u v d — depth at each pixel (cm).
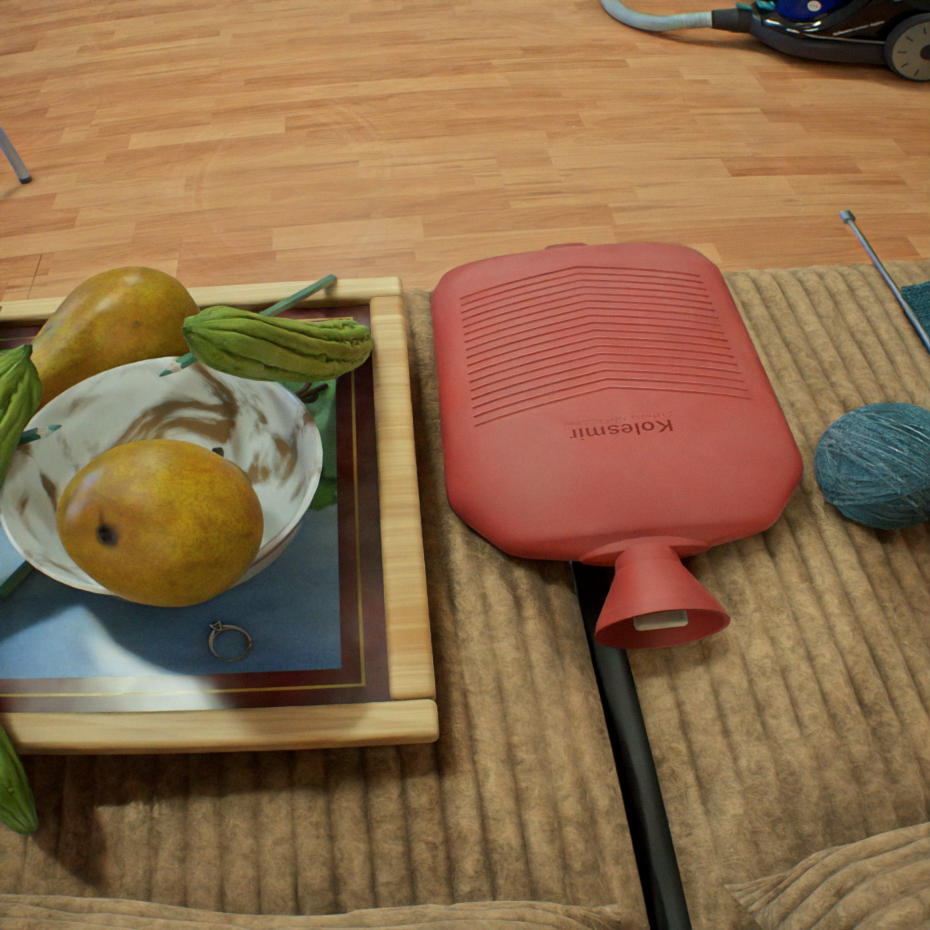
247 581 43.2
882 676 42.8
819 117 157.5
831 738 40.3
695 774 41.4
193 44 181.5
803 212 137.8
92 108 164.8
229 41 181.6
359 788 39.9
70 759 42.1
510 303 57.0
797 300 60.8
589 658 46.5
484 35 179.5
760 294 61.7
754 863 37.6
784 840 37.6
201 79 170.3
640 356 52.7
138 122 160.1
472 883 36.7
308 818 39.0
